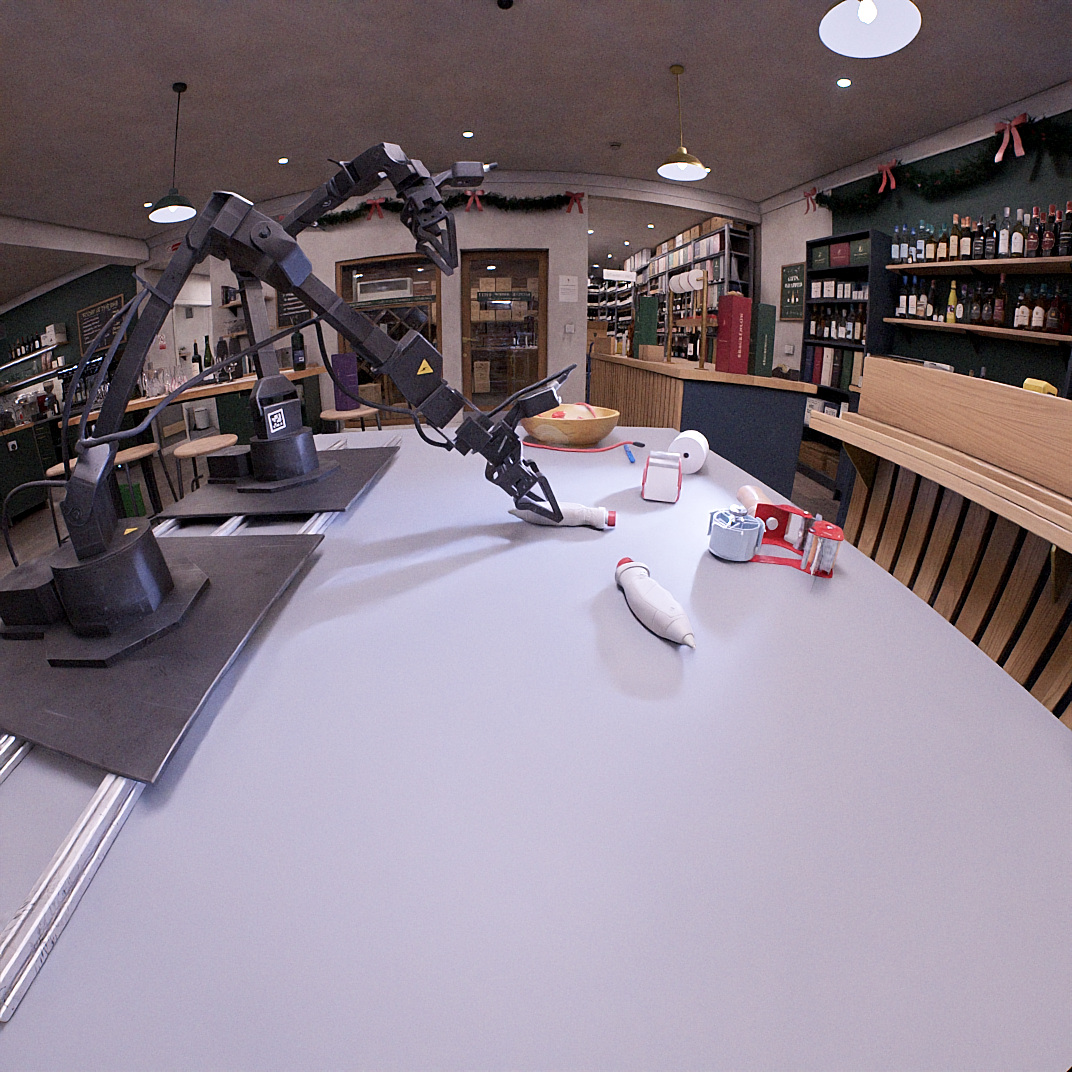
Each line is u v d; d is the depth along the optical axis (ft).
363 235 12.906
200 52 3.580
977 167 4.136
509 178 12.318
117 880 0.449
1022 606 1.189
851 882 0.512
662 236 20.076
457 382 15.433
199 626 1.108
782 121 6.527
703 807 0.740
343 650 1.201
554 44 5.078
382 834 0.691
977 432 1.471
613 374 9.021
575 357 15.279
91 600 0.908
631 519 2.102
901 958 0.354
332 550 1.788
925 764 0.702
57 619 0.970
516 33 4.748
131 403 5.962
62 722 0.659
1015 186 3.702
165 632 1.041
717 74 5.372
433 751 0.895
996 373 5.406
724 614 1.368
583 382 15.671
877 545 2.312
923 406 1.836
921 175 5.443
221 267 12.650
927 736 0.774
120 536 1.061
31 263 8.571
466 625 1.337
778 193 11.074
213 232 0.894
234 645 1.048
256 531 1.965
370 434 3.994
